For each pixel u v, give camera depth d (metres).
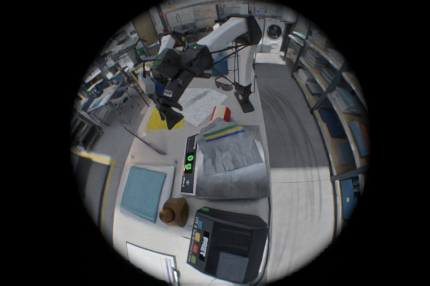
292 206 1.057
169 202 0.343
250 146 0.401
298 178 1.191
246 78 0.469
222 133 0.401
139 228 0.378
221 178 0.369
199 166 0.397
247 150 0.398
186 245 0.344
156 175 0.464
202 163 0.401
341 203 0.830
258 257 0.209
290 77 2.102
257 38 0.303
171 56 0.218
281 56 2.637
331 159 1.124
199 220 0.290
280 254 0.818
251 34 0.272
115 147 1.738
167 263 0.299
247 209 0.393
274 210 1.072
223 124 0.388
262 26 2.081
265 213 0.377
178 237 0.361
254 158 0.384
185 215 0.360
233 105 0.646
